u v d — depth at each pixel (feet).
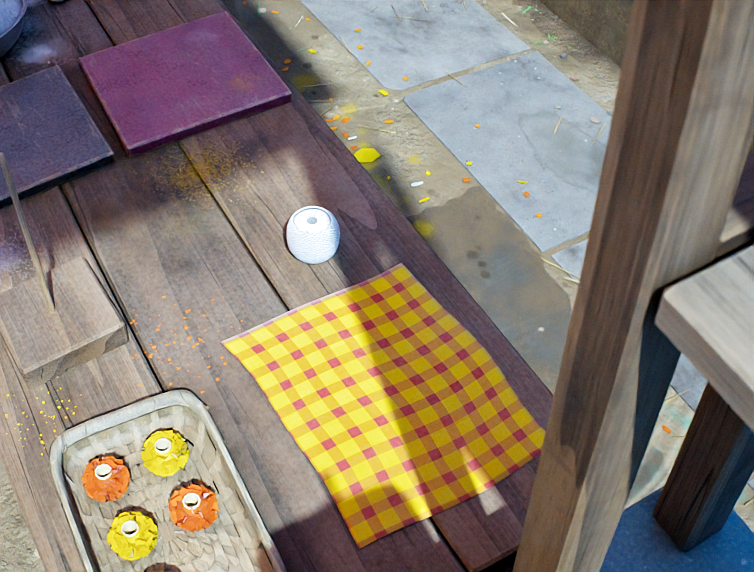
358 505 2.835
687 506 2.206
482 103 8.021
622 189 1.253
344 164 3.780
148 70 4.087
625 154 1.219
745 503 5.656
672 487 2.236
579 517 1.733
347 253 3.480
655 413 1.588
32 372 3.030
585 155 7.625
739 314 1.237
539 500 1.840
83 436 2.873
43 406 3.043
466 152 7.624
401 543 2.762
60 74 4.079
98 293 3.219
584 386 1.532
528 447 2.966
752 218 1.350
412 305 3.323
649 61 1.109
